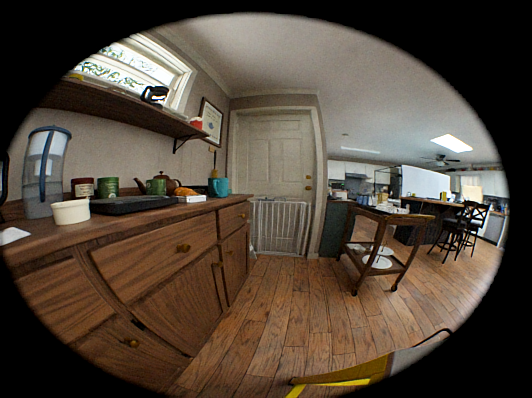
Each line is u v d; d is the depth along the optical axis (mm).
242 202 778
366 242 1294
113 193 375
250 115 1409
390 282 819
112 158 425
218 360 299
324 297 835
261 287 1031
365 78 566
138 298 197
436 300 327
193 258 379
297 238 1548
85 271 114
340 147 3370
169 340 198
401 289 671
